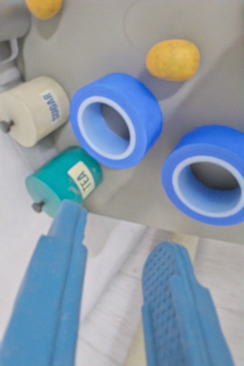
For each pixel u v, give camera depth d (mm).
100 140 323
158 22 209
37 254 60
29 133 316
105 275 643
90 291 595
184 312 70
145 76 257
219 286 541
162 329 78
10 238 405
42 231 464
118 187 418
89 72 295
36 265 57
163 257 101
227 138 222
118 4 216
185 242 590
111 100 249
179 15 194
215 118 243
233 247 621
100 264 622
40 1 217
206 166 288
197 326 66
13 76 361
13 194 406
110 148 319
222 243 647
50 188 333
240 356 388
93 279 602
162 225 417
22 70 362
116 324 543
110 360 466
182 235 609
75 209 85
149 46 231
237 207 243
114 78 257
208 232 361
